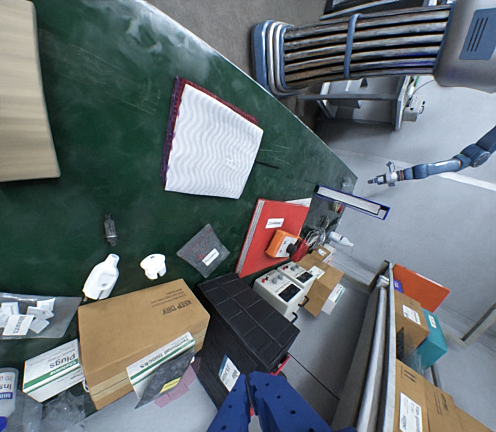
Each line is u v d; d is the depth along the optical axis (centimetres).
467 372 68.3
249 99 29.4
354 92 129.3
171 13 64.2
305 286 67.0
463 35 42.1
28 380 17.2
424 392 31.9
